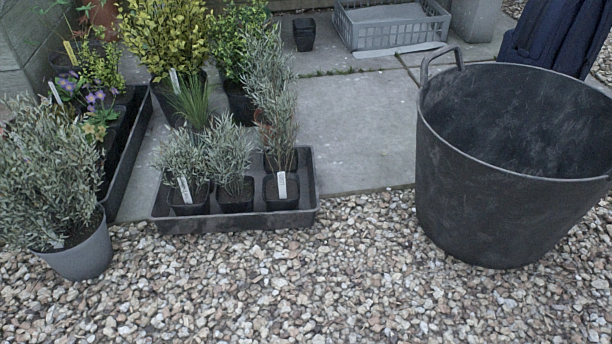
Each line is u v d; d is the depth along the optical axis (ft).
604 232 3.111
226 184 3.031
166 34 3.569
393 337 2.469
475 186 2.331
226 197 3.030
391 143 3.904
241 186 3.114
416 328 2.559
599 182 2.118
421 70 2.747
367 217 3.215
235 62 3.671
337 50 5.405
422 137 2.600
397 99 4.482
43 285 2.790
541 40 3.667
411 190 3.499
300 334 2.505
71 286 2.795
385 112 4.302
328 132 4.048
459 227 2.654
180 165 2.822
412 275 2.824
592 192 2.179
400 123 4.152
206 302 2.668
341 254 2.944
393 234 3.114
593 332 2.489
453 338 2.481
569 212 2.308
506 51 4.042
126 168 3.481
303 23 5.364
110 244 2.885
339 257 2.961
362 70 4.913
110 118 3.633
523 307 2.622
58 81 3.713
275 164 3.303
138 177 3.591
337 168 3.645
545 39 3.647
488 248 2.653
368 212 3.255
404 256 2.922
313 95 4.569
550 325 2.558
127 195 3.424
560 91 2.913
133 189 3.477
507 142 3.304
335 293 2.748
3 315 2.625
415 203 3.136
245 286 2.746
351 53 5.320
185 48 3.612
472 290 2.697
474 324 2.536
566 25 3.620
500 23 6.001
